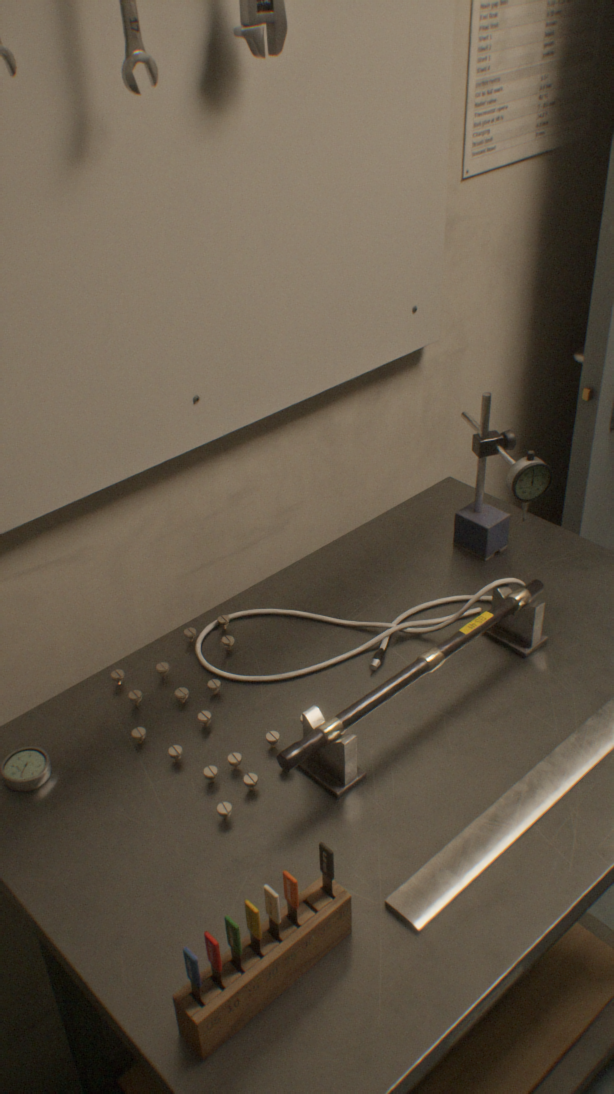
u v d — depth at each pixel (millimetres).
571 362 1831
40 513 1128
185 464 1288
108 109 991
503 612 1203
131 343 1120
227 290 1182
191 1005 818
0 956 1426
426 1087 1450
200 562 1380
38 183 972
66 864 1006
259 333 1244
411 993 878
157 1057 840
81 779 1099
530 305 1670
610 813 1031
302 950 876
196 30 1021
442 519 1496
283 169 1167
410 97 1258
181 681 1223
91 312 1069
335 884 908
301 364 1316
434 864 978
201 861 1002
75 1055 1426
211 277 1159
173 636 1295
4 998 1468
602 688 1183
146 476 1252
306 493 1474
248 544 1432
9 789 1091
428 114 1291
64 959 924
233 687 1211
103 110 987
